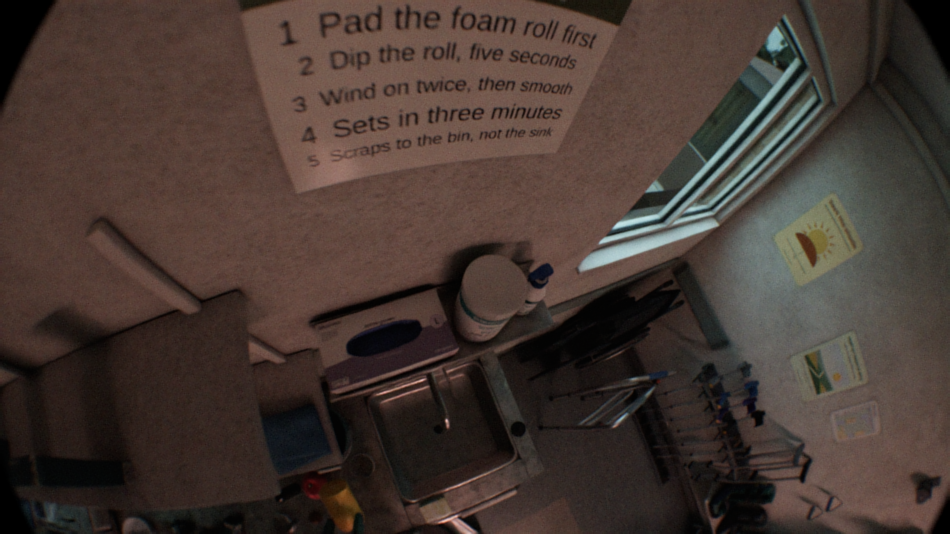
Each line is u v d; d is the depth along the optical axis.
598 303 1.833
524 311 0.607
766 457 1.115
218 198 0.199
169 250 0.205
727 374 1.303
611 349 1.518
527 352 2.118
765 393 1.157
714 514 1.239
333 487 0.588
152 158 0.126
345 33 0.136
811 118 0.567
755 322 1.203
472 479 0.913
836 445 0.667
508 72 0.213
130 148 0.105
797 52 0.289
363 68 0.165
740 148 0.634
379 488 0.833
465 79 0.207
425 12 0.144
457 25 0.160
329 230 0.316
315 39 0.130
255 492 0.221
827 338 0.787
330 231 0.318
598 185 0.465
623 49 0.221
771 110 0.490
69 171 0.067
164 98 0.100
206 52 0.098
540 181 0.397
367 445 0.893
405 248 0.420
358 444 0.887
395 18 0.140
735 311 1.322
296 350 0.591
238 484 0.218
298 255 0.327
